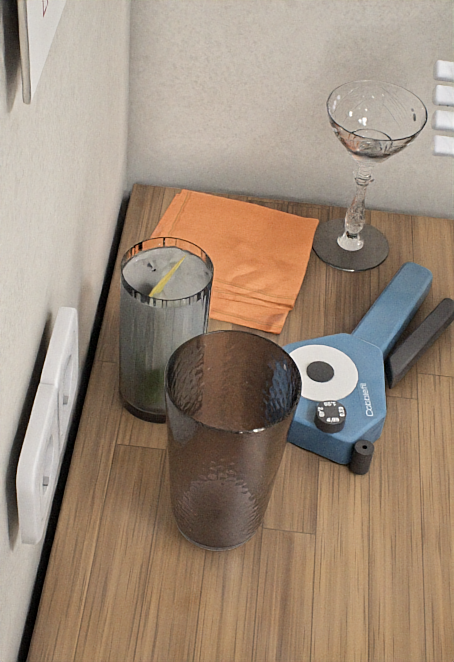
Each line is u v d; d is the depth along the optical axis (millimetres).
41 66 628
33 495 736
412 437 1024
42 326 815
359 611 903
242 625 888
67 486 964
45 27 626
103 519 944
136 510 952
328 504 969
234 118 1190
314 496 974
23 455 731
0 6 577
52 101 752
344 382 1014
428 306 1136
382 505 972
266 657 871
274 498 969
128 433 1005
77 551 922
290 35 1118
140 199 1215
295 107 1174
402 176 1222
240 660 868
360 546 943
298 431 993
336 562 931
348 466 997
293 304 1115
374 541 947
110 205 1135
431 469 1001
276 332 1094
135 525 942
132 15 1118
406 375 1073
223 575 916
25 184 694
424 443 1020
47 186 770
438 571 932
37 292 779
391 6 1087
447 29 1098
